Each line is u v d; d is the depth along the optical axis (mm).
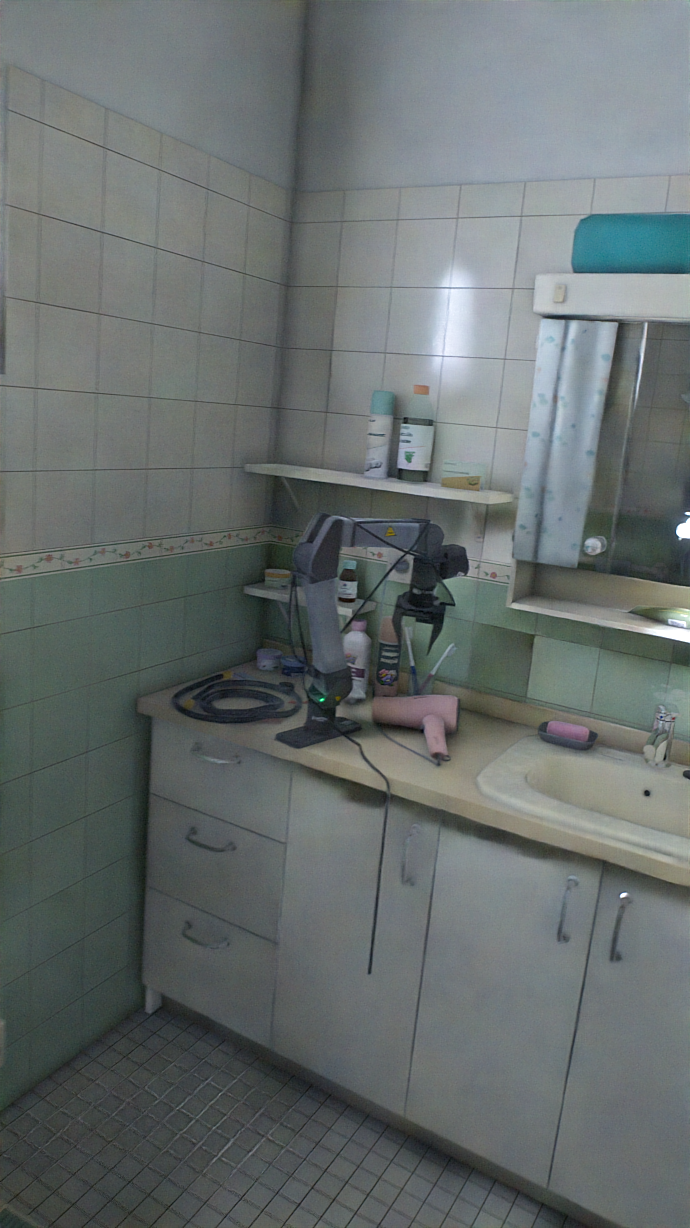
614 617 1808
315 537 1767
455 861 1665
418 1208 1704
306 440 2235
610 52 1753
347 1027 1853
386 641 2074
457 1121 1745
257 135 2006
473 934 1667
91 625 1827
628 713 1917
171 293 1851
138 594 1933
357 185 2074
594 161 1799
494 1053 1680
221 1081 1989
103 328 1708
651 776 1761
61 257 1591
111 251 1690
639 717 1906
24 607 1666
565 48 1796
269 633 2378
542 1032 1622
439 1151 1846
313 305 2170
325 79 2077
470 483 1945
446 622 2108
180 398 1935
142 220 1743
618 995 1537
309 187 2139
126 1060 2026
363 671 2134
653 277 1586
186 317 1904
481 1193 1750
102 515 1797
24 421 1588
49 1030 1933
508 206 1894
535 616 1994
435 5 1919
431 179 1981
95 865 1969
